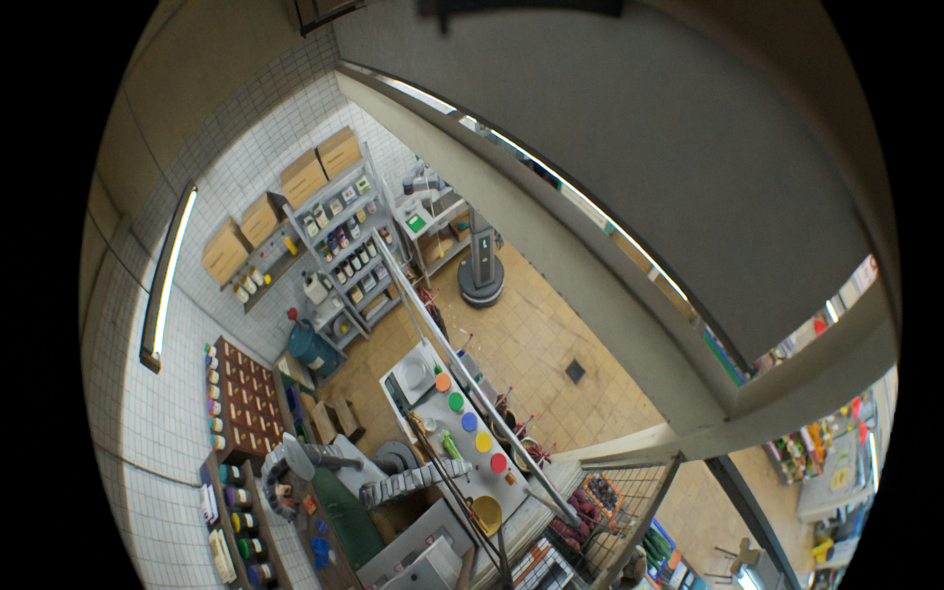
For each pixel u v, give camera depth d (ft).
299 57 3.474
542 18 1.072
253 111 3.325
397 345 9.411
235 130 3.173
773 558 0.799
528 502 4.535
